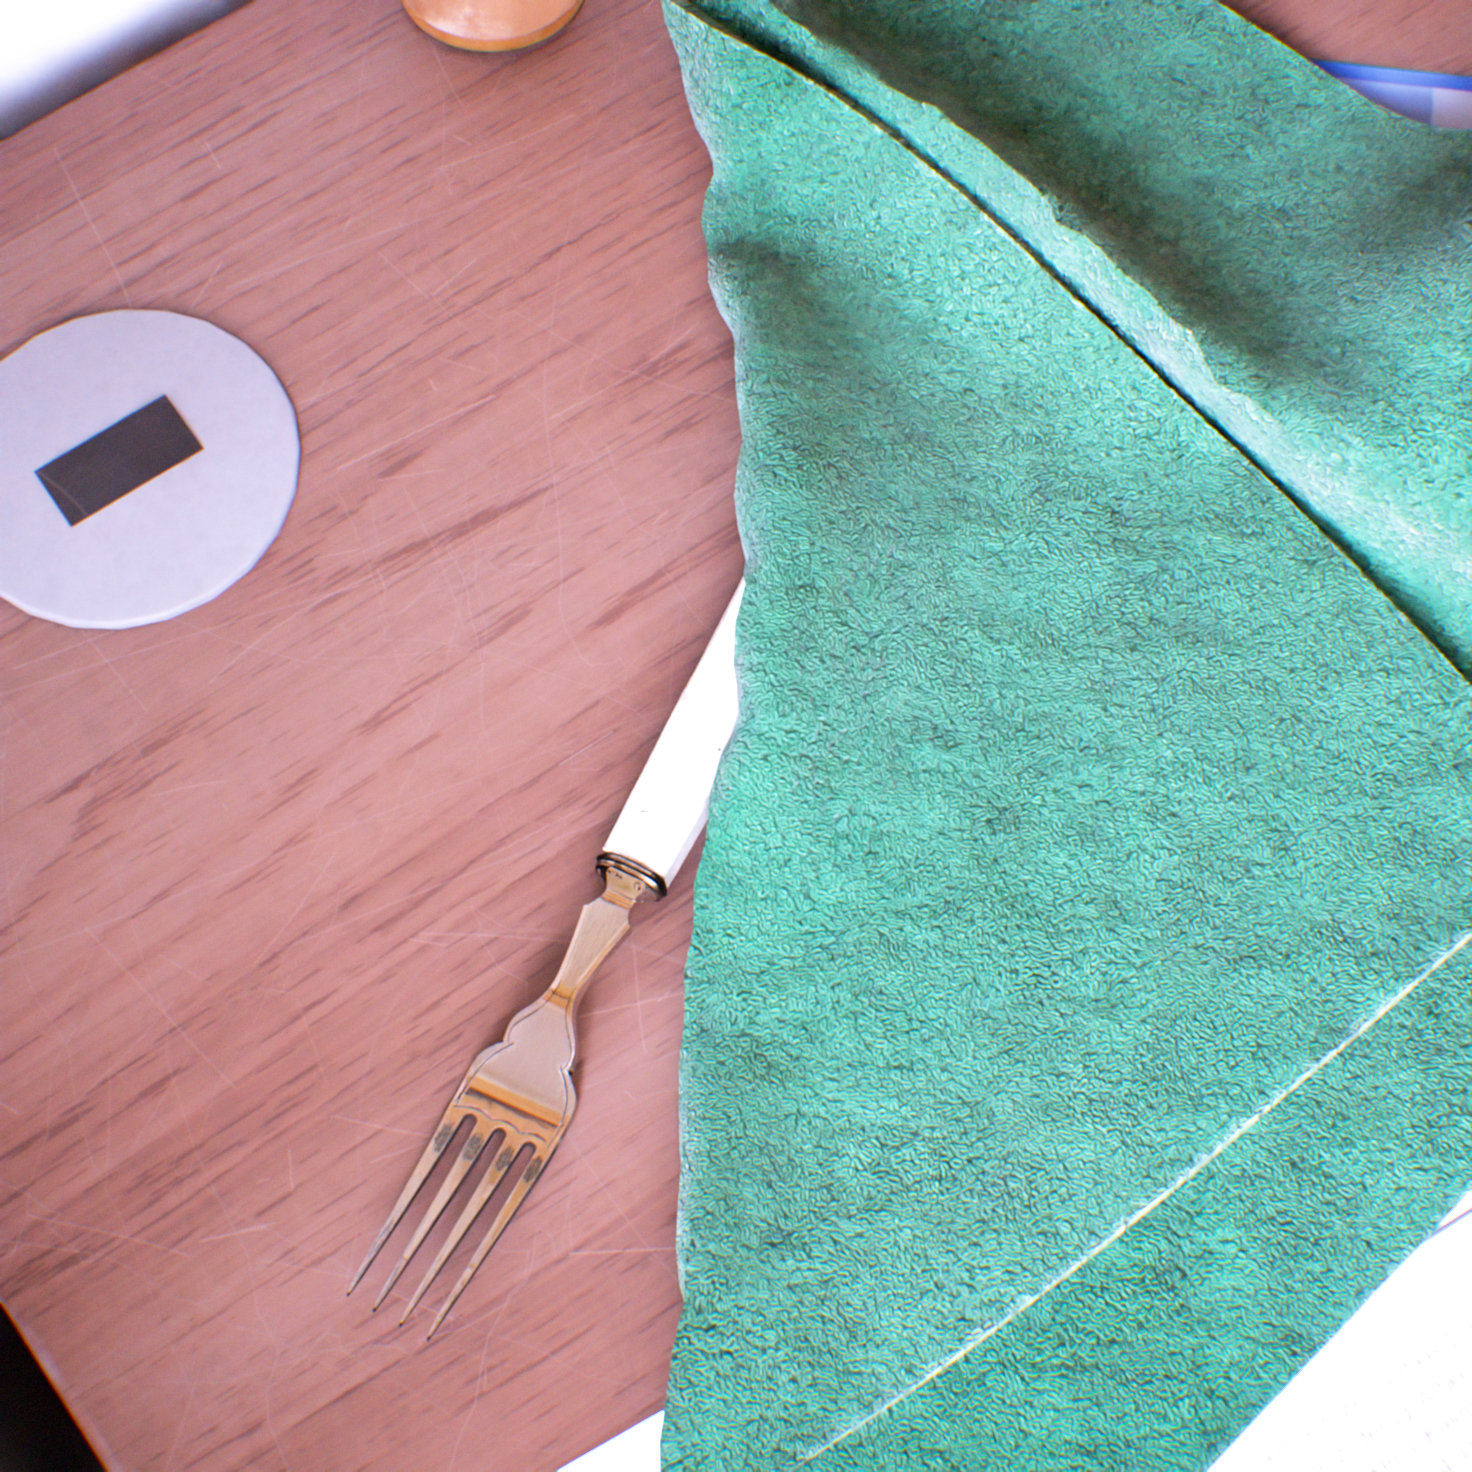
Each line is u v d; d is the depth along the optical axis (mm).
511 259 700
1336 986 618
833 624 636
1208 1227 601
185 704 653
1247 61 719
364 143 714
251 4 732
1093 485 667
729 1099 605
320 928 632
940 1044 614
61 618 660
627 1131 614
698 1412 574
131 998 625
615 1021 624
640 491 675
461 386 686
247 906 634
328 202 707
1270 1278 596
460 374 688
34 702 653
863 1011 617
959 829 633
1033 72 717
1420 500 644
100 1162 611
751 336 665
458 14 706
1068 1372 588
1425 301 657
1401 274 666
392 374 687
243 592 665
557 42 726
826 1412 580
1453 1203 603
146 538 667
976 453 669
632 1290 601
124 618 660
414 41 726
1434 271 660
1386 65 725
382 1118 615
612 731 651
